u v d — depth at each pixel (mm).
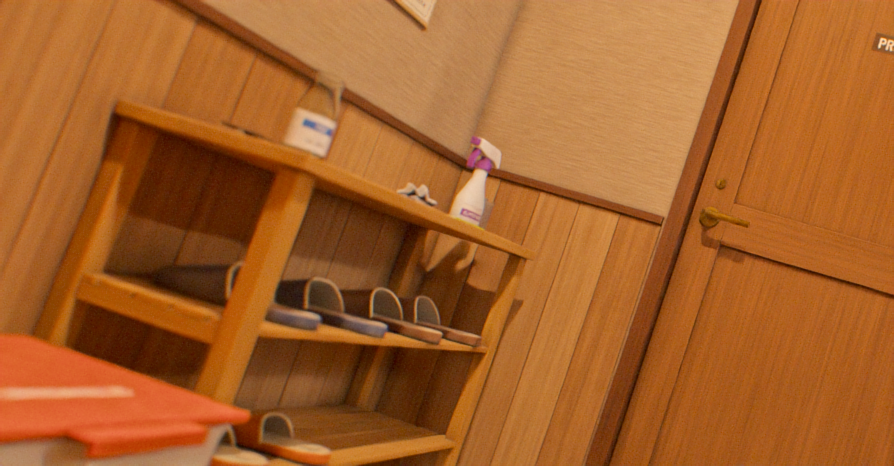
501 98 1775
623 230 1696
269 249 911
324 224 1369
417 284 1715
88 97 913
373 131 1422
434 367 1700
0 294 884
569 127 1749
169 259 1085
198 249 1127
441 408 1685
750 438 1658
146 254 1048
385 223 1538
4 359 734
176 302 934
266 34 1139
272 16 1140
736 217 1713
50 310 930
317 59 1249
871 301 1670
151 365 1108
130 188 965
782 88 1753
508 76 1781
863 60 1743
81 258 935
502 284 1577
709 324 1699
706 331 1698
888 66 1735
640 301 1670
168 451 729
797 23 1770
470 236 1344
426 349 1707
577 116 1750
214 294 1006
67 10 864
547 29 1786
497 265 1715
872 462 1625
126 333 1054
